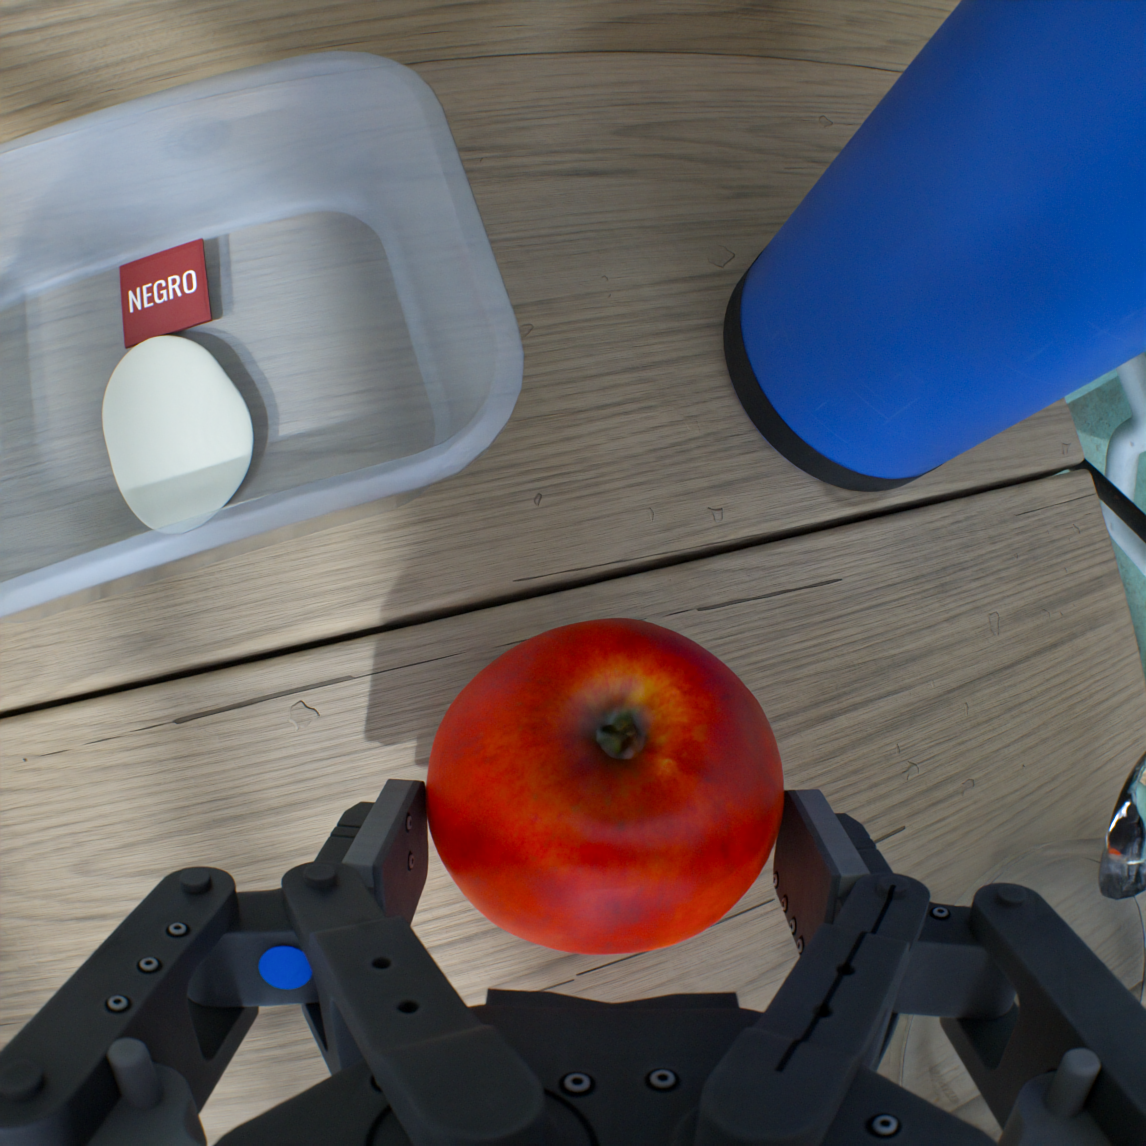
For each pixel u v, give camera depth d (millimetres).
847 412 186
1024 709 225
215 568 183
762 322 197
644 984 186
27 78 165
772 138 246
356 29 199
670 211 230
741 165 240
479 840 135
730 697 144
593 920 133
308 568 188
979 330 140
